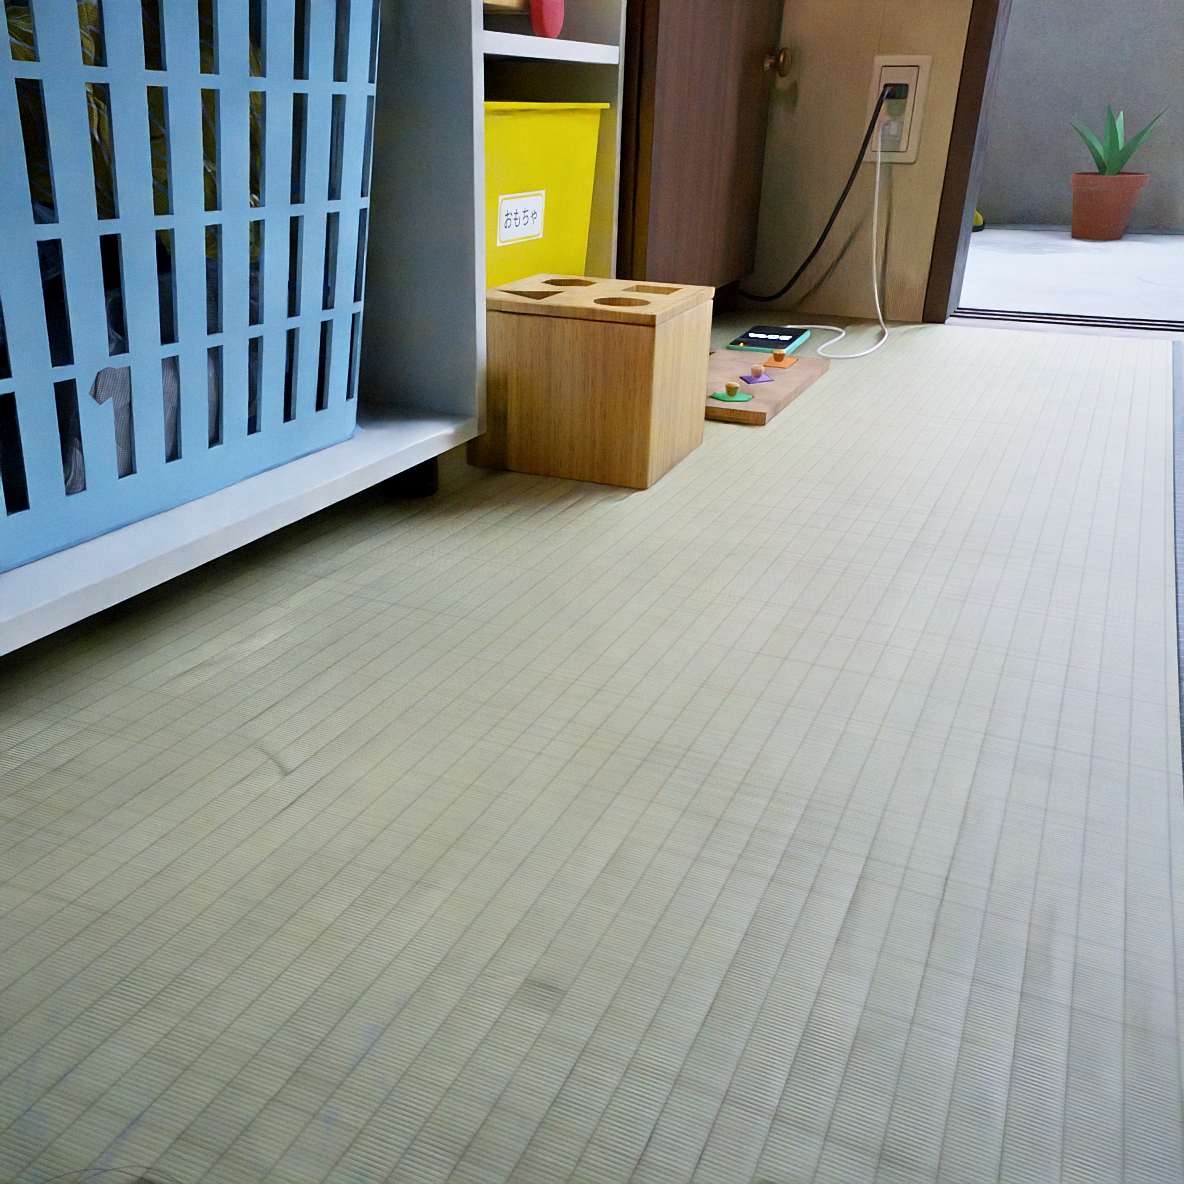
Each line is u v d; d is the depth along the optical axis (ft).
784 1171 1.091
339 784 1.652
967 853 1.550
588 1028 1.239
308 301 2.332
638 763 1.725
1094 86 8.984
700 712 1.875
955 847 1.561
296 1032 1.226
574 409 2.932
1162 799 1.692
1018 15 9.020
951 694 1.963
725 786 1.675
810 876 1.489
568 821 1.582
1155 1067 1.231
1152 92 8.869
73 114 1.736
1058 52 8.999
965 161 5.025
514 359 2.944
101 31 1.754
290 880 1.452
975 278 6.610
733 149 4.830
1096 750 1.811
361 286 2.502
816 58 5.122
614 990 1.291
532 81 4.033
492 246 3.394
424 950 1.341
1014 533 2.713
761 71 4.979
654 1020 1.252
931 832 1.590
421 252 2.748
